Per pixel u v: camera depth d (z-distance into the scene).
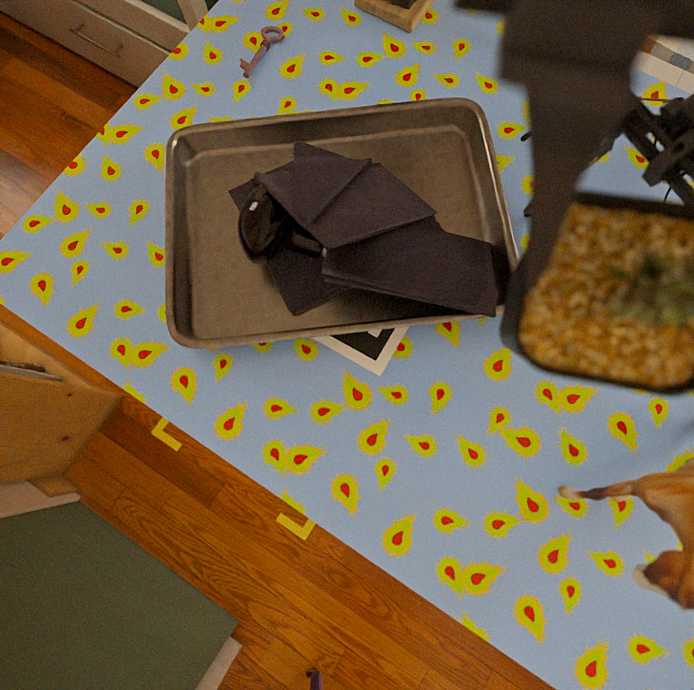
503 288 0.392
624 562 0.343
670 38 0.096
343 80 0.460
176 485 1.179
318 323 0.394
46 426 1.008
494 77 0.094
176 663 0.828
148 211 0.425
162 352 0.390
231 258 0.411
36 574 0.826
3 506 0.939
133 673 0.746
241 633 1.088
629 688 0.322
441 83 0.457
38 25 1.474
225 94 0.458
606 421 0.370
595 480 0.358
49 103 1.489
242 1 0.488
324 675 1.063
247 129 0.417
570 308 0.161
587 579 0.340
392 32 0.474
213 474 1.183
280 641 1.082
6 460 0.952
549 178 0.116
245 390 0.381
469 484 0.359
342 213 0.339
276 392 0.380
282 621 1.093
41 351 1.159
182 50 0.473
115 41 1.265
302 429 0.372
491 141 0.402
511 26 0.087
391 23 0.475
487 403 0.375
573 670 0.325
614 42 0.085
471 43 0.469
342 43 0.472
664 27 0.096
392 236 0.380
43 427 1.001
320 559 1.127
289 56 0.469
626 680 0.323
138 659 0.782
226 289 0.403
